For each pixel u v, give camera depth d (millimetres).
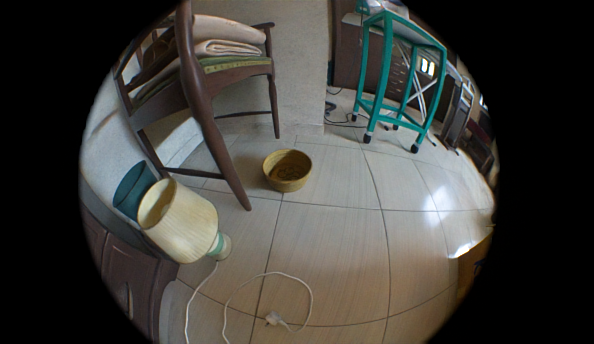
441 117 1598
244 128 823
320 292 283
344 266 325
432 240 305
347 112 1103
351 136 790
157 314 122
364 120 990
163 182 201
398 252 320
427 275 224
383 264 306
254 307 257
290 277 313
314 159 641
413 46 290
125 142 279
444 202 402
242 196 390
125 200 192
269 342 180
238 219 446
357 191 503
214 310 234
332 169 591
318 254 358
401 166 594
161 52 111
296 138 780
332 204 471
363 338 155
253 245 384
